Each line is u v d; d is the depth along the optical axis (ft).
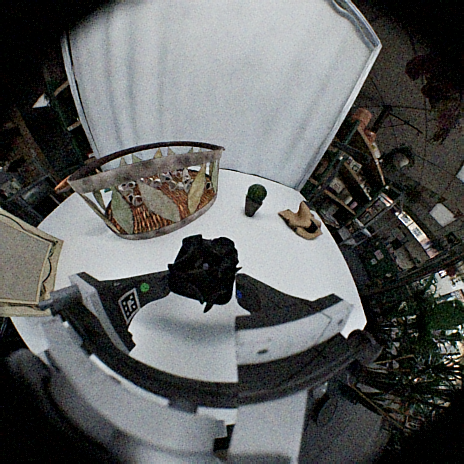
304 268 0.598
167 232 0.483
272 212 0.905
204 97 0.507
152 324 0.217
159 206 0.350
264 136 1.001
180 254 0.266
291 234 0.783
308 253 0.701
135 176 0.195
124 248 0.340
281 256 0.613
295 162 1.309
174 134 0.818
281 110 0.685
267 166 1.422
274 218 0.852
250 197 0.624
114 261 0.277
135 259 0.341
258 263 0.541
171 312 0.279
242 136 1.020
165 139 0.822
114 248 0.310
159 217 0.498
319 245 0.815
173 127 0.731
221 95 0.508
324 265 0.669
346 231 6.618
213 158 0.436
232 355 0.231
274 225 0.790
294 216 0.892
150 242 0.425
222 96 0.520
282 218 0.892
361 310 0.435
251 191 0.581
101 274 0.205
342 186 2.780
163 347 0.176
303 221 0.758
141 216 0.453
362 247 8.381
